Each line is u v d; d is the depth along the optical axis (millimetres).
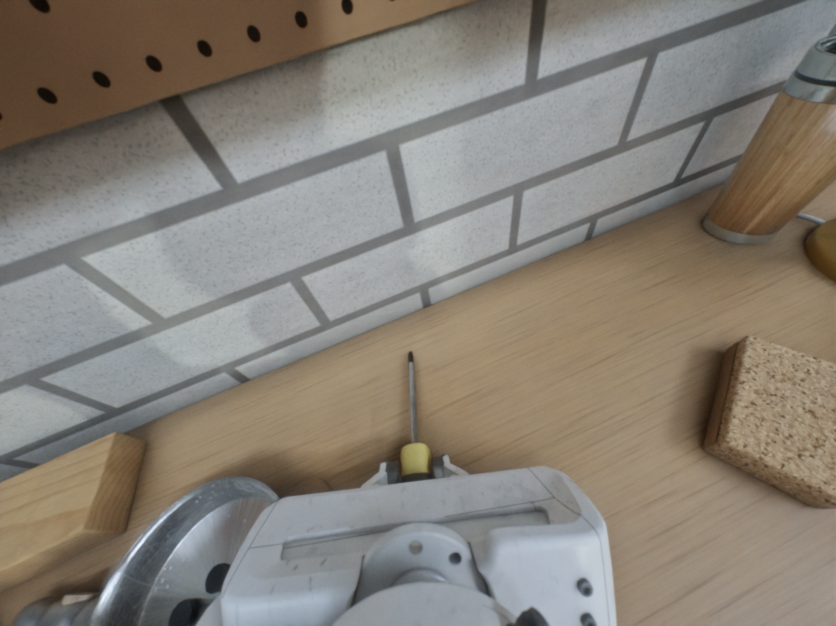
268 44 146
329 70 179
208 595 212
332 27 150
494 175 273
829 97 234
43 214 179
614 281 338
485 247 336
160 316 253
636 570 188
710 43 257
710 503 202
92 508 246
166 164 183
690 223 374
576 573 121
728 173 405
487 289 367
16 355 232
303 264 267
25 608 222
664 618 173
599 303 323
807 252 312
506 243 344
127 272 219
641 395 254
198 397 340
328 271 282
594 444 237
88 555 256
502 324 329
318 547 147
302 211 233
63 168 168
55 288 209
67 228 188
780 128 266
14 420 273
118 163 175
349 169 224
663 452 225
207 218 212
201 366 309
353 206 245
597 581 122
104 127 162
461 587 92
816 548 180
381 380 312
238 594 123
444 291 365
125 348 262
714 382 250
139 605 213
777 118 267
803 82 244
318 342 347
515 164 273
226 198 208
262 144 193
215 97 170
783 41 284
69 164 167
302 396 318
